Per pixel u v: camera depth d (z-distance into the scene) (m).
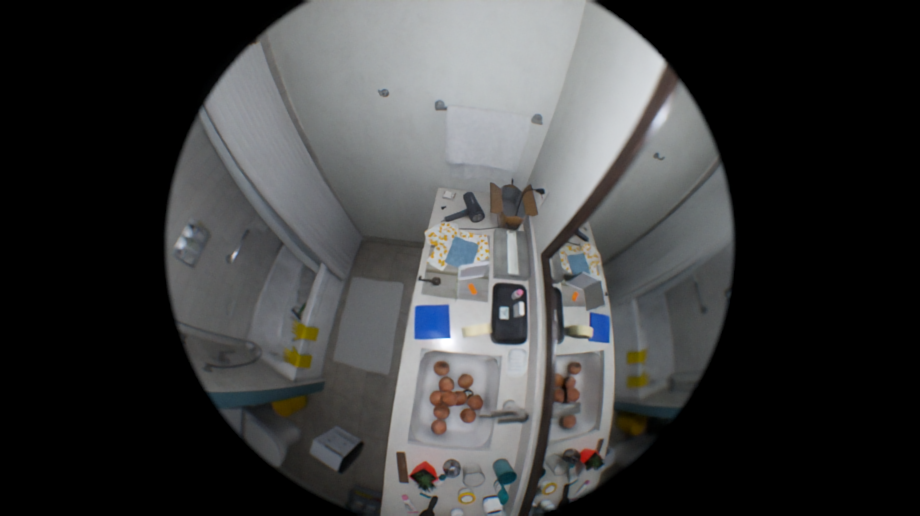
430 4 0.297
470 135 0.729
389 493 0.288
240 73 0.236
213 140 0.292
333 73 0.523
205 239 0.564
